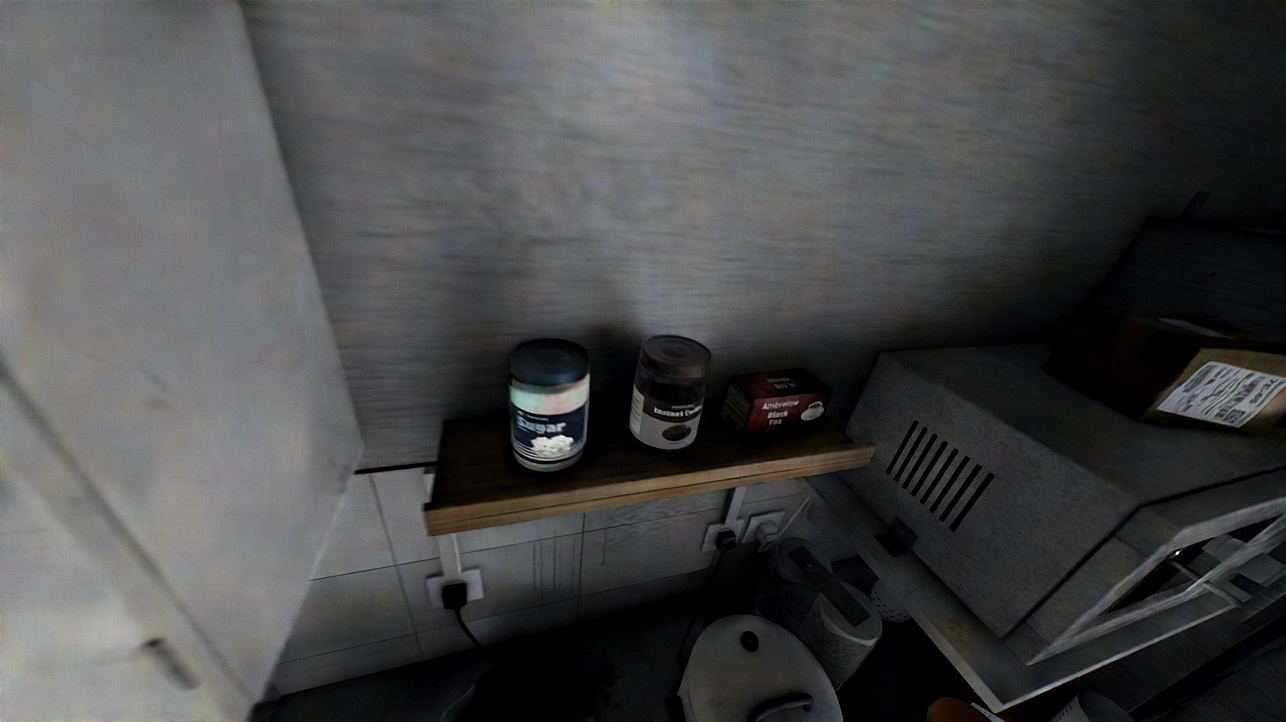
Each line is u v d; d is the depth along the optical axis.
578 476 0.465
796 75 0.448
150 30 0.227
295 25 0.324
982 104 0.530
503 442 0.502
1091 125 0.598
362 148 0.374
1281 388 0.508
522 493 0.410
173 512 0.226
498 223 0.438
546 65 0.381
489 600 0.741
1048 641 0.471
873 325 0.678
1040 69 0.529
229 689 0.265
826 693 0.611
